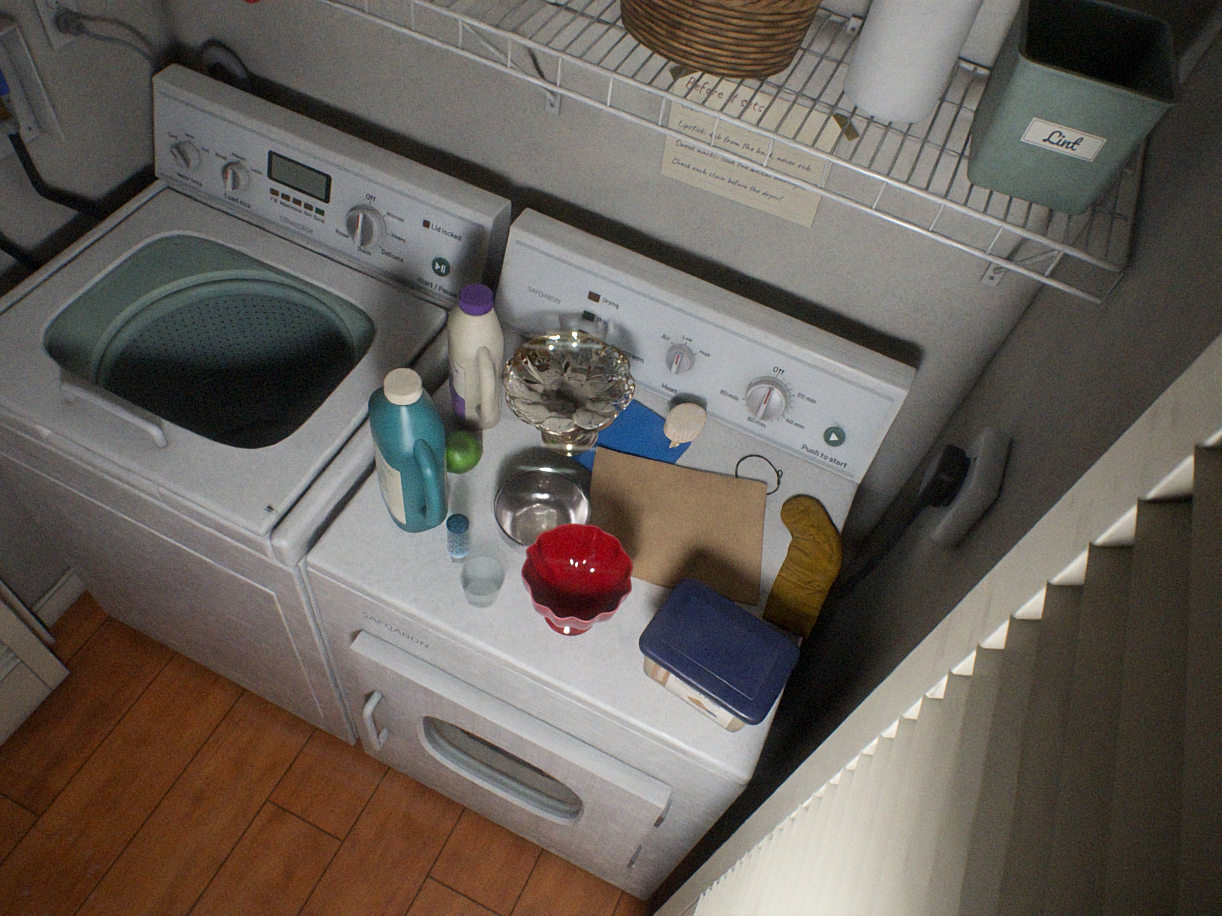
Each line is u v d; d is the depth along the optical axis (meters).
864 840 0.482
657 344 1.468
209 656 1.932
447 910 1.849
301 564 1.344
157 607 1.816
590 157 1.499
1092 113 0.872
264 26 1.592
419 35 1.085
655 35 1.029
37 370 1.379
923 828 0.397
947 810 0.373
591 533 1.219
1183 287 0.766
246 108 1.546
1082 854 0.269
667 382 1.495
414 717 1.478
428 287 1.572
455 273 1.539
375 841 1.907
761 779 1.849
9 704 1.872
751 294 1.565
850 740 0.586
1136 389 0.769
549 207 1.618
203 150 1.601
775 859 0.656
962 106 1.077
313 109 1.690
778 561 1.359
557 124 1.479
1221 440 0.285
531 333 1.543
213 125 1.568
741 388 1.453
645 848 1.590
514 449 1.416
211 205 1.647
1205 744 0.228
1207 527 0.270
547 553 1.221
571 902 1.887
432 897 1.859
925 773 0.440
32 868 1.793
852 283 1.459
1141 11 1.018
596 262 1.435
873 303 1.470
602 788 1.328
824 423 1.431
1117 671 0.303
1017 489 0.986
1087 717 0.297
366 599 1.277
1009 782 0.343
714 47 1.006
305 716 1.964
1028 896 0.290
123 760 1.934
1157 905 0.229
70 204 1.595
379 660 1.349
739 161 1.023
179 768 1.940
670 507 1.385
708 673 1.128
